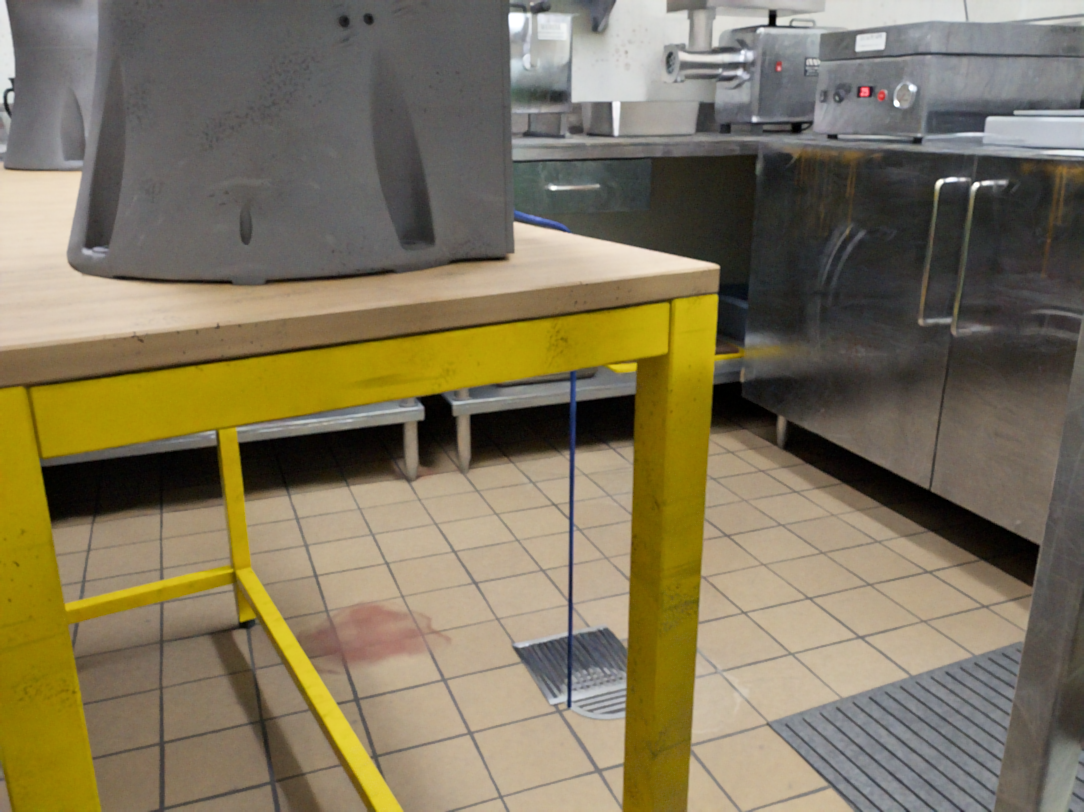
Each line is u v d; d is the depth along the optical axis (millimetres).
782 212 2476
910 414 2115
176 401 376
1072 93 2270
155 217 455
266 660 1727
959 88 2144
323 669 1699
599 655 1732
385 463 2674
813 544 2175
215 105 449
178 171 452
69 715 385
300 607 1908
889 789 1383
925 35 2091
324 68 460
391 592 1966
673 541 541
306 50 455
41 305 407
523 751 1482
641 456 542
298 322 391
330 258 460
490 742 1503
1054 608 418
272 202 452
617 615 1875
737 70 2830
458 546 2170
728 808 1361
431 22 493
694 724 1545
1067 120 1837
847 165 2219
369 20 472
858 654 1741
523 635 1805
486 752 1480
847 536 2215
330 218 461
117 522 2301
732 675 1677
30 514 357
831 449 2774
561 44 2501
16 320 378
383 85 485
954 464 2008
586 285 462
